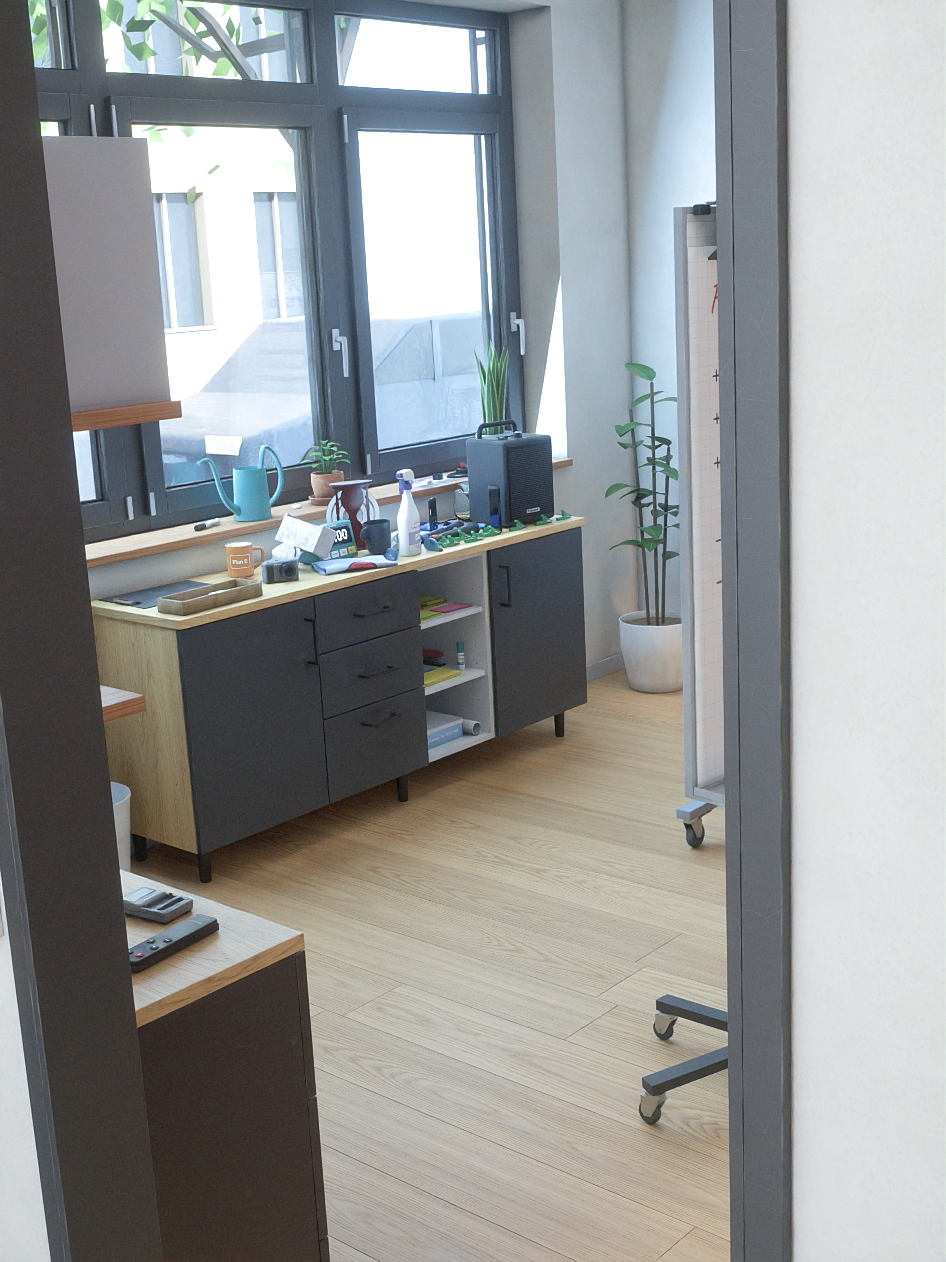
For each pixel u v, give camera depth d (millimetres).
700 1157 3085
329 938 4175
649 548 6129
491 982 3875
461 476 5834
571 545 5602
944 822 980
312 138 5306
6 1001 1801
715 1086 3343
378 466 5715
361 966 4000
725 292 990
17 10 1574
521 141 6077
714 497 2794
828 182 943
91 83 4660
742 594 1028
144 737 4539
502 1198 2984
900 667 978
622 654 6360
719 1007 3688
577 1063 3468
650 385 6101
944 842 983
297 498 5467
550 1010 3717
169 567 4833
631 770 5393
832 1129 1083
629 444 6251
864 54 912
